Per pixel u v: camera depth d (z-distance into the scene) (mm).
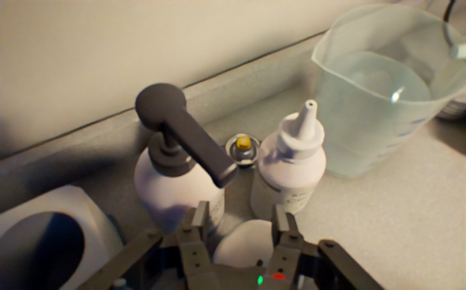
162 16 297
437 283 323
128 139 358
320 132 239
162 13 295
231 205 358
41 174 333
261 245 270
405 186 375
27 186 336
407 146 402
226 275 150
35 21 248
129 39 299
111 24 279
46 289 290
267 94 430
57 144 324
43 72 283
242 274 151
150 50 320
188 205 239
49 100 307
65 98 314
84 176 370
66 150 324
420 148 401
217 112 404
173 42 326
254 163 369
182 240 174
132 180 371
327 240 177
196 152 172
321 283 176
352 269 157
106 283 141
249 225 276
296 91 443
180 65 355
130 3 273
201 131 177
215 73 394
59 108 320
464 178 382
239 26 354
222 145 397
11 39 250
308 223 350
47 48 268
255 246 270
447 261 334
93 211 249
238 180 374
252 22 360
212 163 170
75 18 261
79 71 299
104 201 358
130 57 315
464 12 531
